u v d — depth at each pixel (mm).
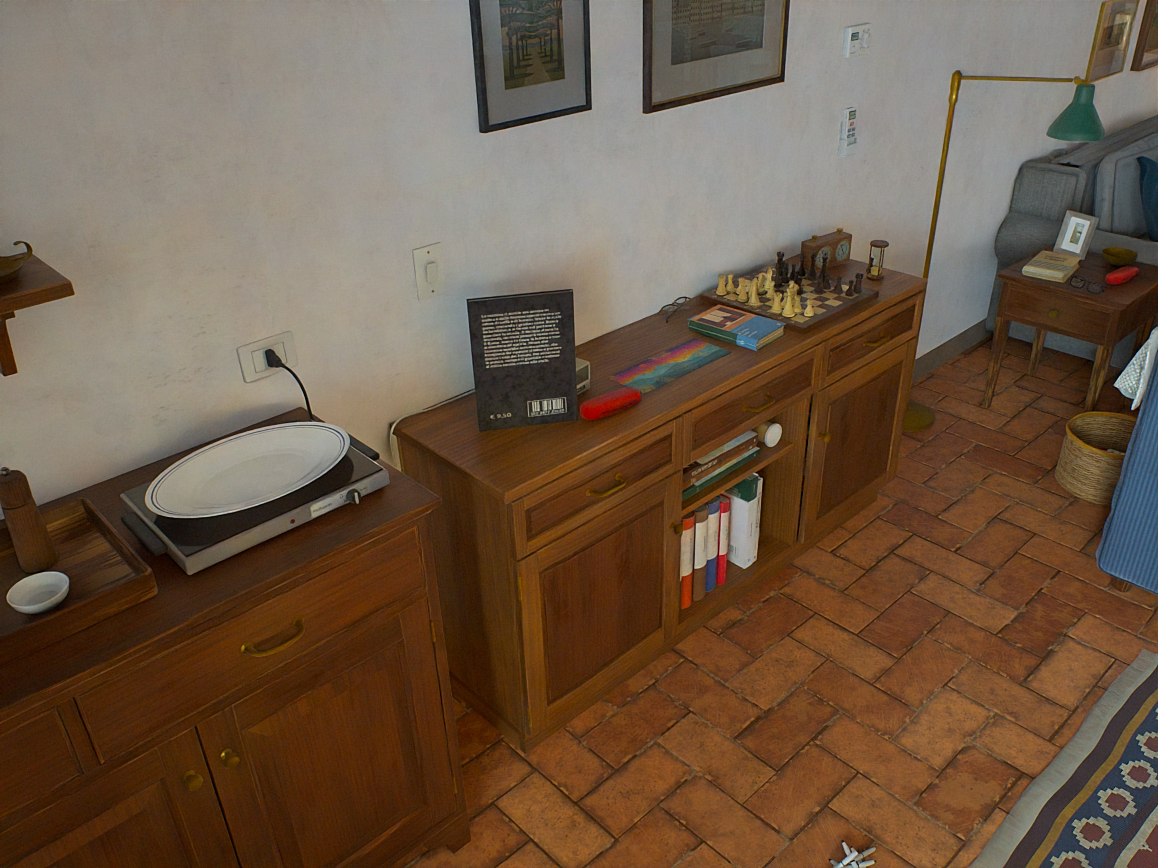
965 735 2373
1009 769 2280
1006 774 2267
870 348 2779
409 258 2072
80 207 1589
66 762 1391
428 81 1954
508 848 2131
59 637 1389
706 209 2704
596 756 2349
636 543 2298
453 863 2103
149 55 1581
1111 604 2780
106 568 1529
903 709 2453
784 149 2856
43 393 1650
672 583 2467
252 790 1655
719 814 2193
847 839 2126
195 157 1688
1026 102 3851
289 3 1708
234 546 1534
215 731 1556
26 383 1626
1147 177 3839
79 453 1729
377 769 1859
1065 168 3866
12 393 1616
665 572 2426
